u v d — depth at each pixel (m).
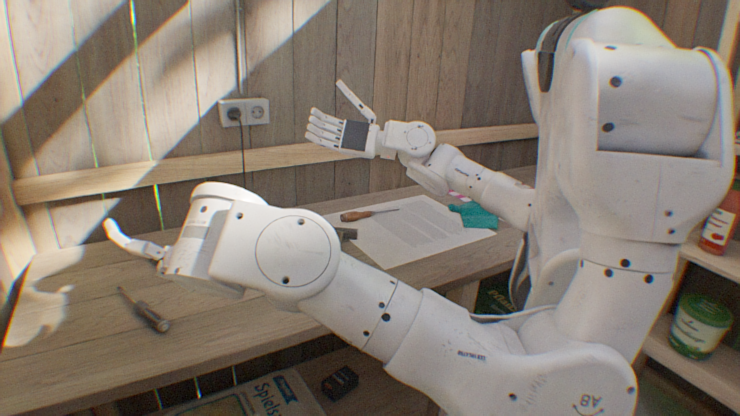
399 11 1.291
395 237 1.154
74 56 0.881
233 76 1.104
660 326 1.511
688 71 0.296
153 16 0.941
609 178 0.304
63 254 0.965
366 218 1.263
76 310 0.772
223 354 0.701
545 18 1.651
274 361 1.578
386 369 0.360
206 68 1.058
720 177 0.282
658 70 0.301
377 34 1.283
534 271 0.686
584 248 0.351
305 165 1.329
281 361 1.598
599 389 0.303
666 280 0.309
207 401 1.292
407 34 1.340
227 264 0.329
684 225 0.294
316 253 0.344
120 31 0.915
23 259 0.926
